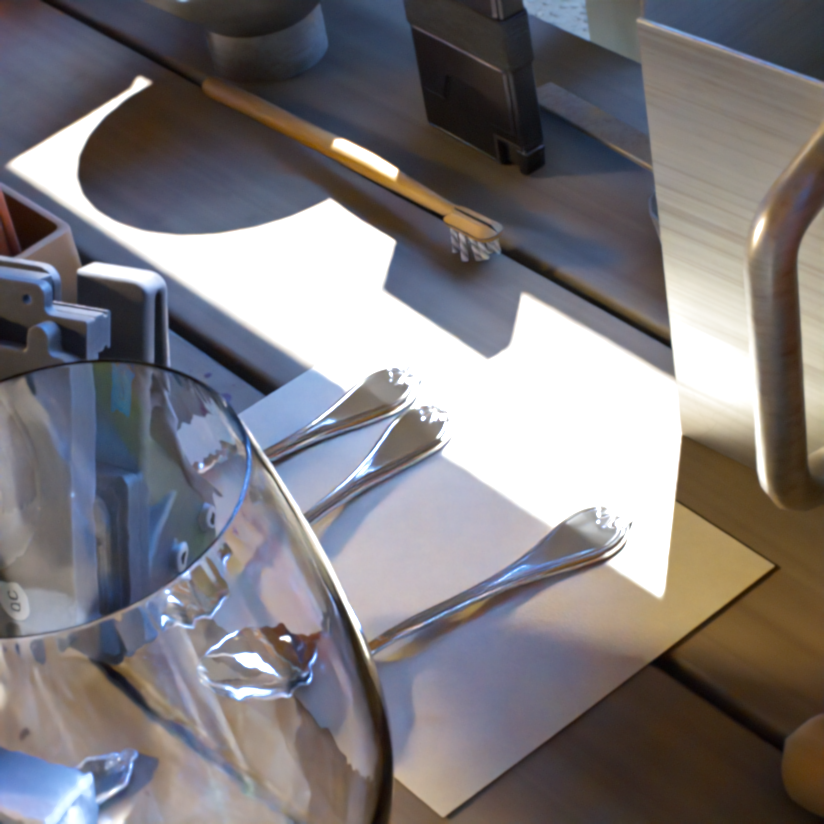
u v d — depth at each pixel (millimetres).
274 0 825
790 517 645
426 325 743
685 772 579
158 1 820
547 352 722
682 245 626
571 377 710
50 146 869
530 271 756
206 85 871
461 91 802
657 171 615
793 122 563
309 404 719
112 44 924
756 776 574
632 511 653
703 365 651
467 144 819
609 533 648
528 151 791
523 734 597
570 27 2319
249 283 777
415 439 694
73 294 779
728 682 601
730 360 640
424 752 598
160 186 834
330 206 805
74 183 846
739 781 573
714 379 651
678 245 628
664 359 709
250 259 788
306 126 824
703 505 655
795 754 550
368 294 761
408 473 686
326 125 848
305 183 819
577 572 642
